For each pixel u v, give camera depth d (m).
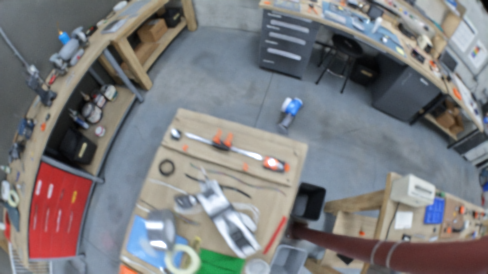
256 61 1.984
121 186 1.521
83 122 1.465
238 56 2.019
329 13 1.067
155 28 1.751
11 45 0.364
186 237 0.586
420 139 1.601
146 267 0.536
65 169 1.012
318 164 1.557
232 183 0.653
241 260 0.550
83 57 0.962
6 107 0.557
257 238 0.582
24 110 0.793
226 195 0.639
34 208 0.665
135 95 1.685
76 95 1.425
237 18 2.039
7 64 0.417
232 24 2.156
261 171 0.647
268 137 0.710
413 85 1.151
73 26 0.980
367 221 1.080
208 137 0.696
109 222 1.392
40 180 0.746
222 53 2.046
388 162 1.528
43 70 0.881
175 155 0.694
